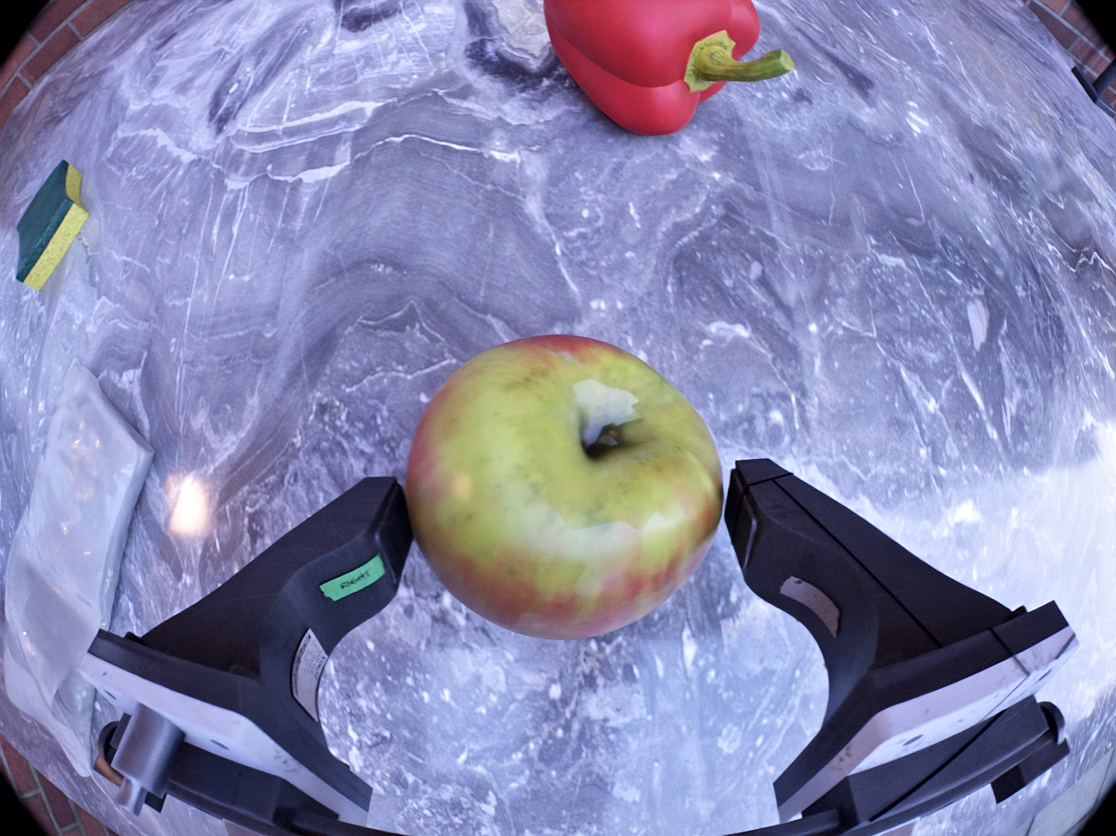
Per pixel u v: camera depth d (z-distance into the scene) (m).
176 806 0.129
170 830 0.124
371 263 0.174
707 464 0.104
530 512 0.088
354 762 0.138
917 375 0.159
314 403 0.164
